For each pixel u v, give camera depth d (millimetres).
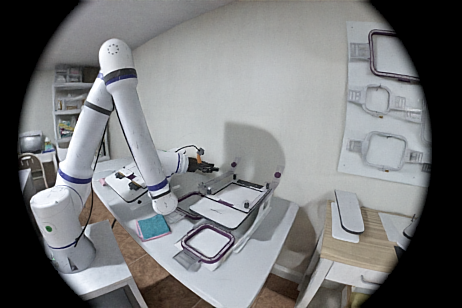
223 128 1193
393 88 548
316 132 841
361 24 559
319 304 660
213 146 1276
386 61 538
